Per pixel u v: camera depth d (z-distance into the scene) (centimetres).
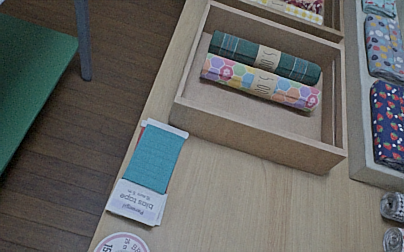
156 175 53.3
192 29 75.5
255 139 57.8
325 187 62.3
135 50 170.5
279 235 55.4
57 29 165.9
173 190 55.2
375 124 63.5
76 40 136.1
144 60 168.5
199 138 61.4
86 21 125.2
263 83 64.5
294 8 78.3
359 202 62.3
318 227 57.8
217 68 63.8
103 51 165.5
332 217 59.4
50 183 127.5
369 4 83.0
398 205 58.2
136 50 170.7
